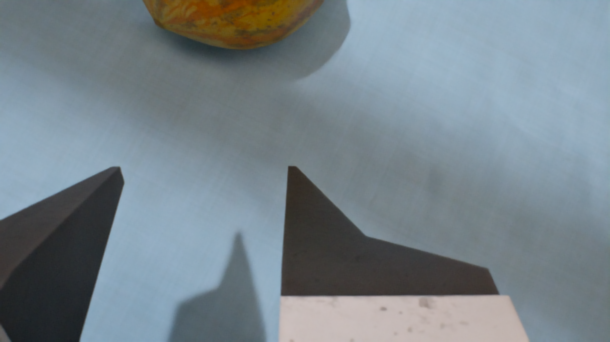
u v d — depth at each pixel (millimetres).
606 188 259
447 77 263
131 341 230
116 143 245
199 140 249
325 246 91
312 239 94
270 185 247
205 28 205
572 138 262
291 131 253
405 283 81
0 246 91
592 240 253
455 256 247
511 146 259
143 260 237
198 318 234
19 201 237
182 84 253
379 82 260
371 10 267
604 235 254
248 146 250
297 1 200
